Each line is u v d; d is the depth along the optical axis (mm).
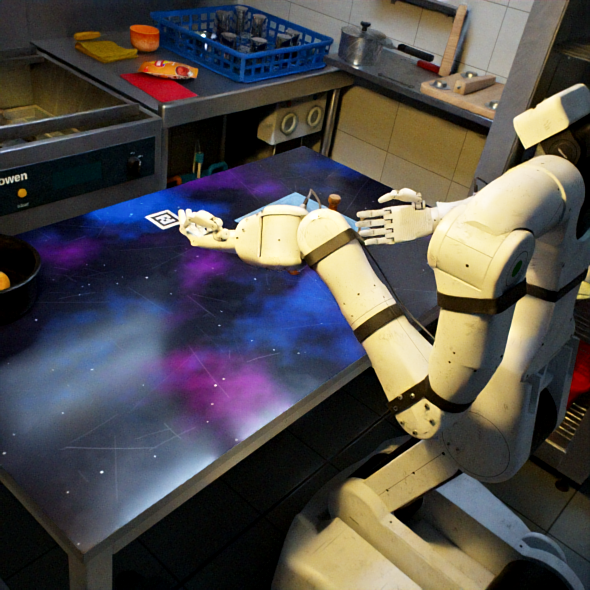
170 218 1670
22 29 2238
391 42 2513
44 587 1676
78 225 1581
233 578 1760
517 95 1744
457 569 1355
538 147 1904
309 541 1432
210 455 1076
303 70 2497
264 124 2509
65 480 1002
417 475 1344
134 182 1993
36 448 1042
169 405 1152
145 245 1553
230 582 1750
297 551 1409
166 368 1226
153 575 1736
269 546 1850
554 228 916
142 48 2377
